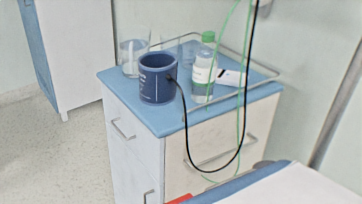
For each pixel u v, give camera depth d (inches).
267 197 26.37
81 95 95.37
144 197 46.49
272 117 44.50
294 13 41.04
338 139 41.56
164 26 66.95
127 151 51.16
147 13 71.23
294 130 46.76
